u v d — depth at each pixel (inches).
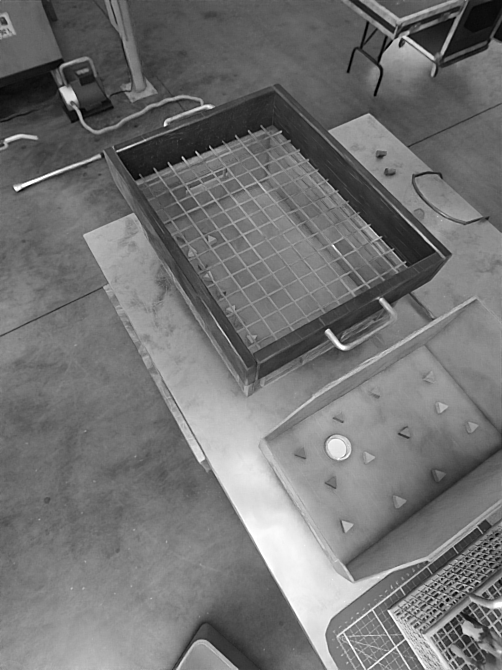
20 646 45.07
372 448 21.40
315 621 18.24
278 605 47.00
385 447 21.42
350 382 18.98
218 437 21.73
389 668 17.44
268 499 20.44
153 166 22.88
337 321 16.94
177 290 25.58
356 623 18.12
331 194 22.53
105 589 47.50
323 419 22.03
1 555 48.87
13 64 76.97
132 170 22.33
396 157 30.86
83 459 53.81
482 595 18.62
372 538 19.57
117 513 51.05
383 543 18.61
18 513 50.89
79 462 53.64
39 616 46.28
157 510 51.26
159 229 18.61
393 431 21.79
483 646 13.34
